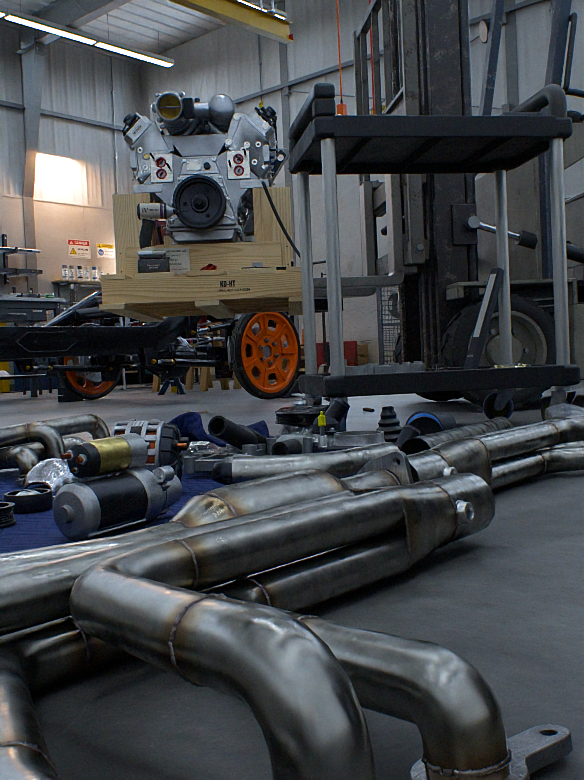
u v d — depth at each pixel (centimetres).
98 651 63.4
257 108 327.8
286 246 328.1
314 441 183.6
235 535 69.8
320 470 99.4
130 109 1198.5
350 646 49.4
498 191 272.5
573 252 334.4
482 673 61.2
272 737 35.4
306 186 262.1
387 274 367.6
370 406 394.5
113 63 1177.4
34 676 58.5
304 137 236.6
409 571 90.9
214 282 304.4
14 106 1054.8
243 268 305.8
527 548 99.0
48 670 60.1
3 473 188.0
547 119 231.8
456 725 42.6
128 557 61.9
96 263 1152.3
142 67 1209.0
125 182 1190.6
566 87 321.0
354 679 48.0
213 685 39.8
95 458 113.6
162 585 48.4
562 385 234.7
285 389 520.8
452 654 45.4
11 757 36.9
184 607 42.6
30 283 1076.2
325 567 77.2
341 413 188.1
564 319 235.5
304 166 260.4
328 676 35.9
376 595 82.3
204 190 320.1
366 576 80.9
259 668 36.3
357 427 279.9
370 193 382.8
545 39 808.9
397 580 87.4
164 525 83.0
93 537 112.4
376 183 383.0
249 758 49.6
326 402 447.9
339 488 97.1
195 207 319.0
